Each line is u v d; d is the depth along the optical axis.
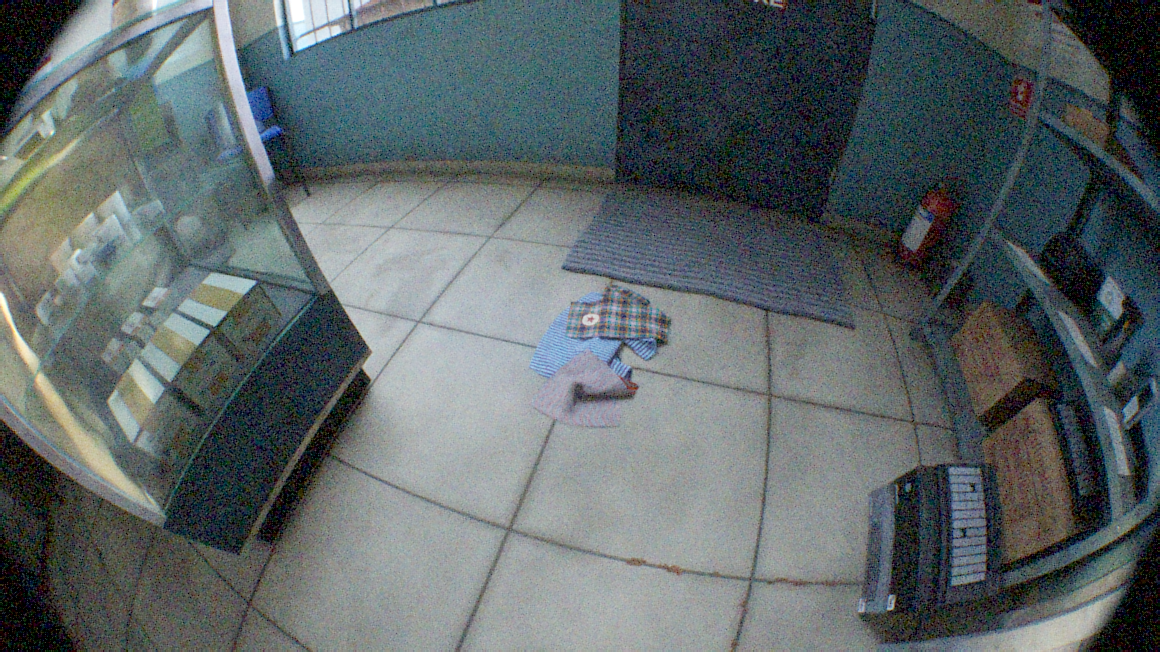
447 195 1.518
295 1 1.000
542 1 0.949
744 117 1.143
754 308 1.007
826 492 0.634
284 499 0.591
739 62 0.976
